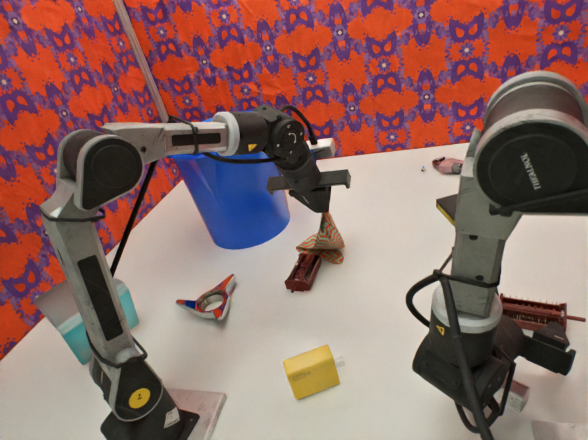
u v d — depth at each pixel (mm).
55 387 733
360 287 772
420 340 637
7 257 861
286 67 1203
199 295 867
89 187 400
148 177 513
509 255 753
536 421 484
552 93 249
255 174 897
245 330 745
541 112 221
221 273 917
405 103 1177
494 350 419
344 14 1088
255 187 910
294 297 792
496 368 374
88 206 403
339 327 699
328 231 766
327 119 1260
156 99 1345
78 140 427
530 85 265
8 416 700
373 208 1005
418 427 523
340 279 806
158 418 537
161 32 1236
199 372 686
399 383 582
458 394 382
